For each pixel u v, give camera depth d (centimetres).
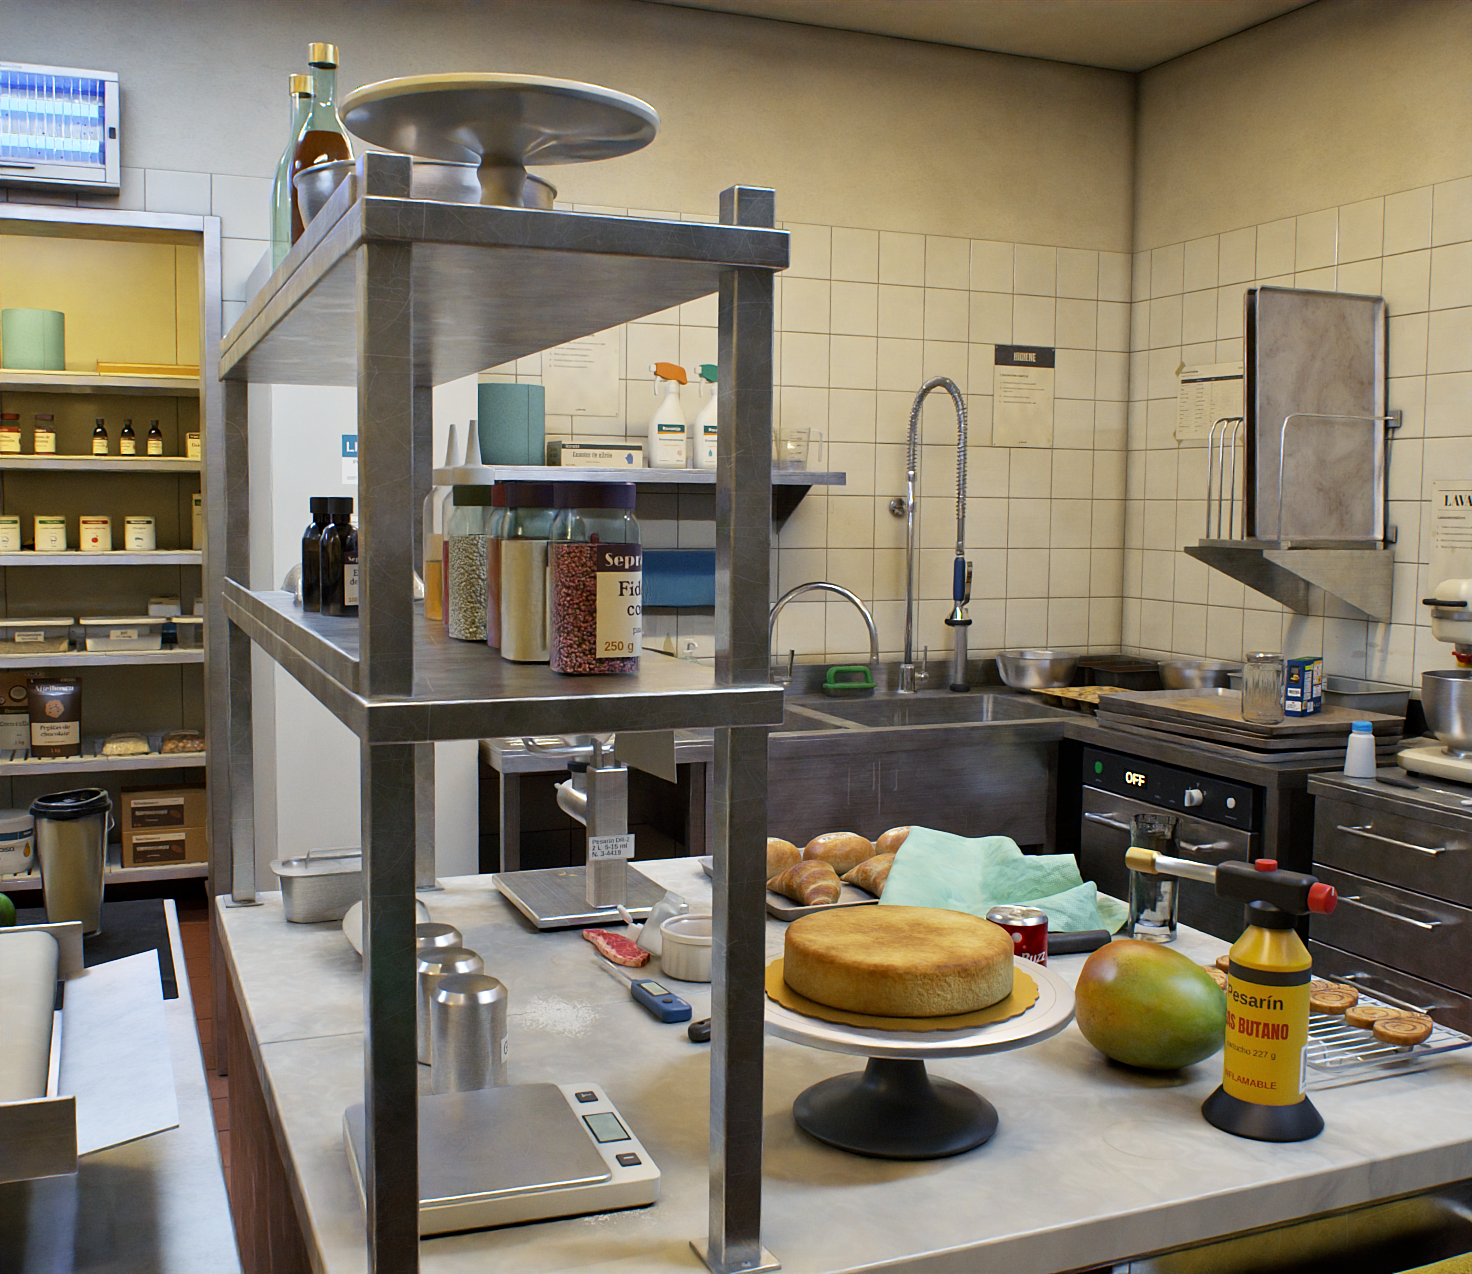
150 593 539.1
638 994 161.0
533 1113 124.0
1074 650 462.2
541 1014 157.1
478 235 90.6
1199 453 432.8
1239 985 128.8
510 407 367.2
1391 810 285.0
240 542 194.7
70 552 486.4
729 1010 103.1
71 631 521.3
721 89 405.2
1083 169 450.1
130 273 528.0
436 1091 134.4
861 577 432.6
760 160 411.1
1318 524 362.6
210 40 356.1
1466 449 346.8
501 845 329.6
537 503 112.2
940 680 443.0
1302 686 342.8
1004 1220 112.2
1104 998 140.3
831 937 128.3
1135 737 352.3
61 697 497.2
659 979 169.2
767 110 410.7
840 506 428.3
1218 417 424.8
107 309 526.1
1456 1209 130.2
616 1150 118.2
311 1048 146.3
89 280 523.2
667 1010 154.5
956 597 403.5
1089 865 371.7
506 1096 127.5
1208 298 427.5
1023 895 194.5
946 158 432.5
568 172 391.3
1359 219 374.9
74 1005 129.7
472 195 129.5
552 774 402.7
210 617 365.2
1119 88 452.7
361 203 88.1
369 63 370.3
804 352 420.2
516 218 91.4
